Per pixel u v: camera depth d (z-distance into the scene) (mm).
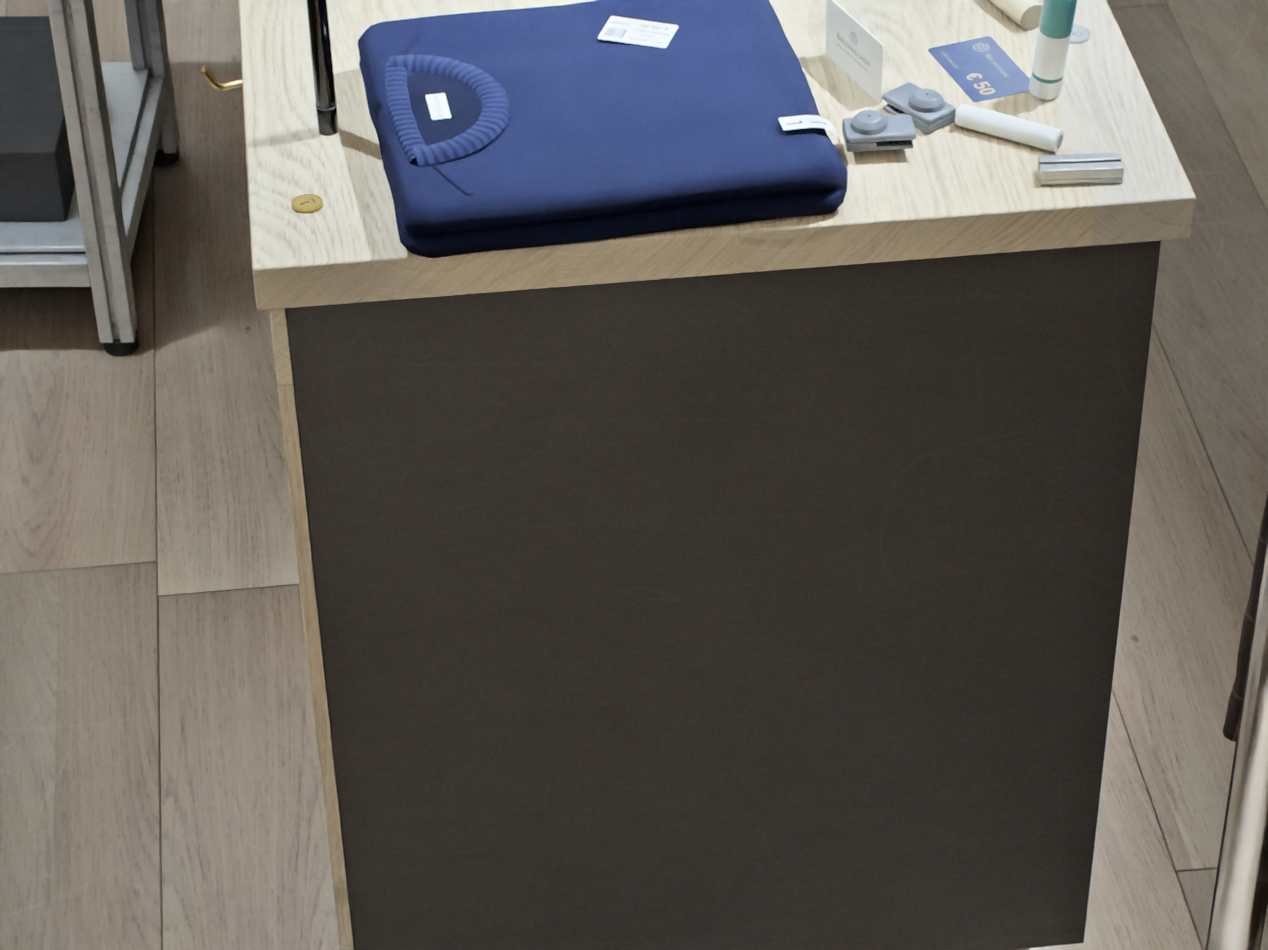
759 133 2429
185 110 4279
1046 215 2423
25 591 3535
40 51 3929
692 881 2865
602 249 2399
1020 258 2459
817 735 2764
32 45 3940
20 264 3778
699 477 2565
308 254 2389
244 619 3494
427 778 2747
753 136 2426
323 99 2489
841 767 2793
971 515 2622
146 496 3657
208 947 3126
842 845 2856
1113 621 2716
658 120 2440
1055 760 2816
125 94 4036
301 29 2635
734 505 2587
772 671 2710
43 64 3906
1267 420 3728
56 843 3237
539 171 2395
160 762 3326
